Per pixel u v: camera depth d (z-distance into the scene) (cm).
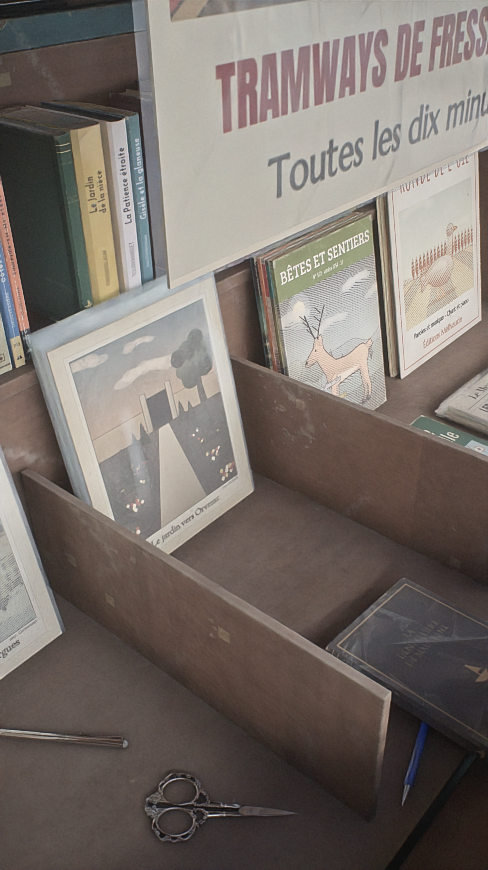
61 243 78.5
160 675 78.5
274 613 85.0
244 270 96.3
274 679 65.3
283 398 95.6
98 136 75.4
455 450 81.9
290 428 97.2
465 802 68.5
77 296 80.8
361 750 61.4
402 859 73.1
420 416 107.5
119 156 77.6
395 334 123.5
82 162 75.0
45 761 70.9
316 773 67.7
